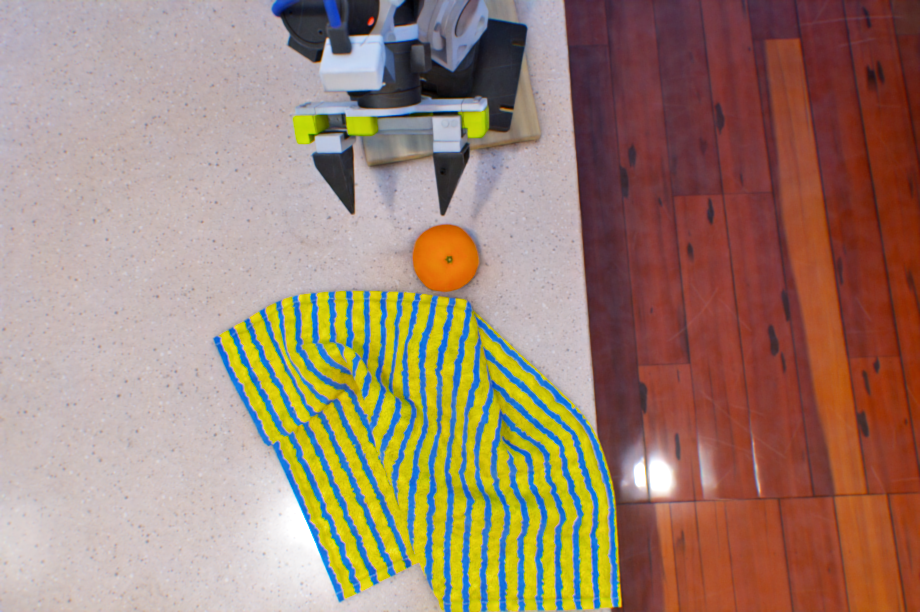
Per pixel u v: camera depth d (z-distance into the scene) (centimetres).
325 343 60.5
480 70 66.4
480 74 66.3
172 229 65.6
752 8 170.0
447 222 65.7
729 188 161.0
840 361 153.3
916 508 147.2
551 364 63.1
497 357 62.8
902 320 155.0
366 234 65.5
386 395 57.9
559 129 67.5
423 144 65.9
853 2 170.3
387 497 60.4
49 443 61.7
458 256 60.4
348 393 62.2
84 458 61.5
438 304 62.2
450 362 59.2
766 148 162.9
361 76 36.2
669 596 143.8
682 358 153.4
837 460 149.1
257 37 69.4
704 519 146.8
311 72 68.7
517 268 64.8
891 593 144.0
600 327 154.7
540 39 69.4
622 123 164.1
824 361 153.3
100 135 67.4
